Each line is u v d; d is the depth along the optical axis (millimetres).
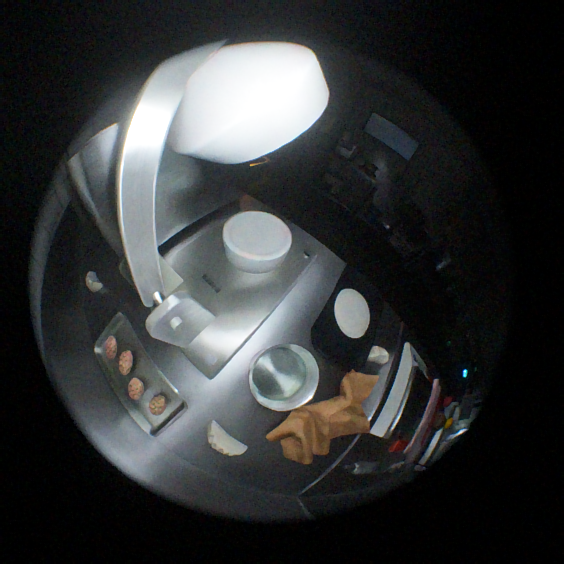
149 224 59
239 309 201
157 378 136
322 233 1627
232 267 230
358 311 250
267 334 214
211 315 166
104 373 81
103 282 162
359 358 205
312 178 1856
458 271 1114
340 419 143
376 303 273
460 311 1033
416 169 947
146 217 55
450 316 1207
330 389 187
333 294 246
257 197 1700
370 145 1215
